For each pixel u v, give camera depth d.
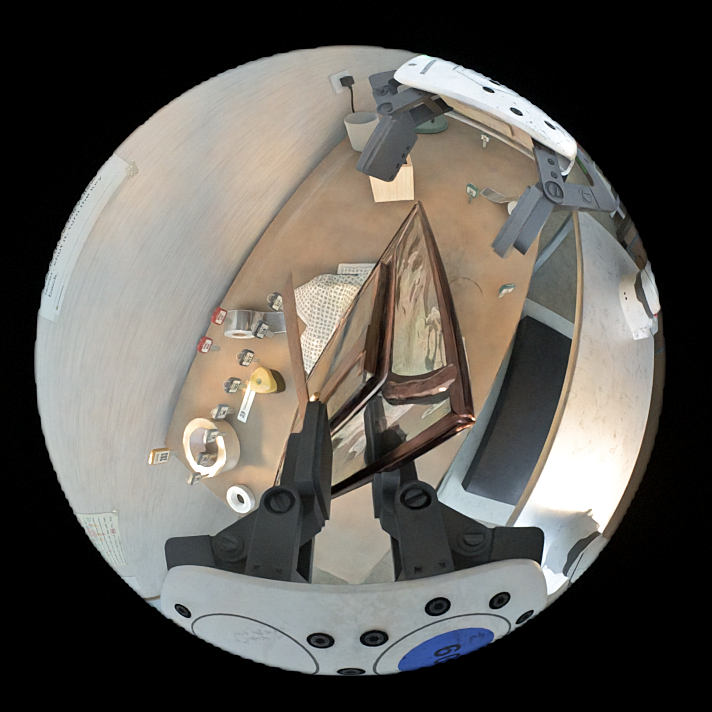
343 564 0.414
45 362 0.151
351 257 0.488
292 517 0.065
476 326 0.429
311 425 0.094
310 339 0.448
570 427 0.390
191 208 0.355
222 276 0.524
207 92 0.162
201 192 0.352
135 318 0.360
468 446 1.084
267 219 0.550
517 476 0.926
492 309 0.427
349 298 0.417
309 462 0.079
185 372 0.549
